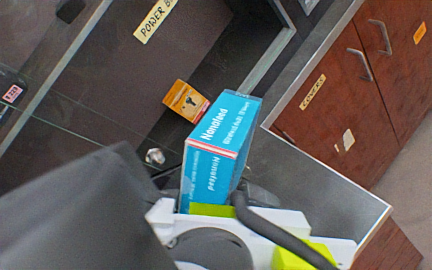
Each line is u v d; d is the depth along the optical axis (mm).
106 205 52
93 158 75
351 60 707
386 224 505
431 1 801
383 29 664
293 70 613
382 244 558
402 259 779
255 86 605
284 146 551
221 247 154
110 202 53
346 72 718
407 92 985
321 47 598
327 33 601
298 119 692
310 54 605
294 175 515
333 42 613
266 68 598
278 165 542
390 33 755
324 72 667
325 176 483
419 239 1129
